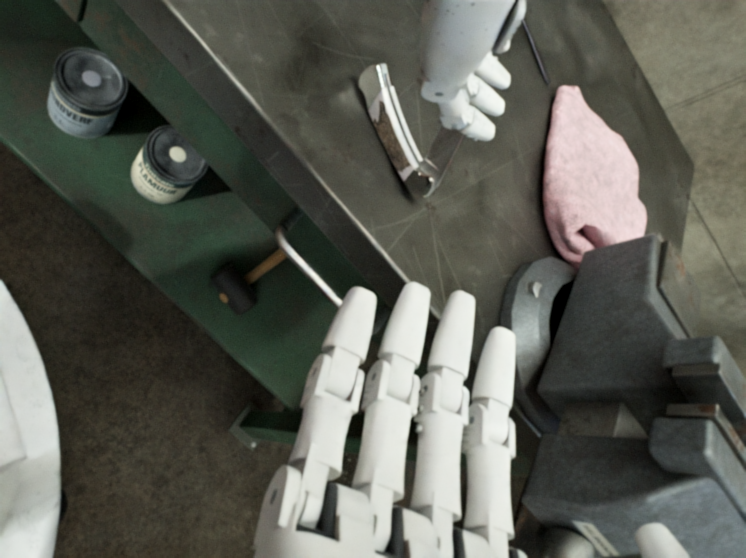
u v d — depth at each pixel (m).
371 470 0.132
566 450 0.322
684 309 0.404
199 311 0.947
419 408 0.159
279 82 0.332
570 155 0.522
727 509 0.261
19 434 0.672
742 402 0.280
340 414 0.136
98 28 0.396
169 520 1.030
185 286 0.941
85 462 0.962
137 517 0.995
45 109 0.856
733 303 1.028
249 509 1.138
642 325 0.355
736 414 0.282
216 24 0.312
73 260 1.028
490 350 0.178
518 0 0.158
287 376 1.031
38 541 0.599
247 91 0.315
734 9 0.698
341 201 0.343
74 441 0.958
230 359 1.191
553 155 0.515
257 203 0.456
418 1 0.454
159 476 1.038
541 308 0.418
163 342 1.104
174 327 1.126
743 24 0.705
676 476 0.262
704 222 0.941
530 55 0.568
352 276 0.461
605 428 0.332
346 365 0.147
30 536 0.596
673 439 0.258
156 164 0.837
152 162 0.838
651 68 0.806
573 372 0.366
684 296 0.410
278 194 0.430
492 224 0.447
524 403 0.409
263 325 1.023
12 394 0.661
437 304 0.379
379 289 0.390
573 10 0.680
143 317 1.090
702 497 0.259
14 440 0.668
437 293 0.382
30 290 0.969
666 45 0.773
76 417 0.970
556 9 0.645
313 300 1.112
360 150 0.365
